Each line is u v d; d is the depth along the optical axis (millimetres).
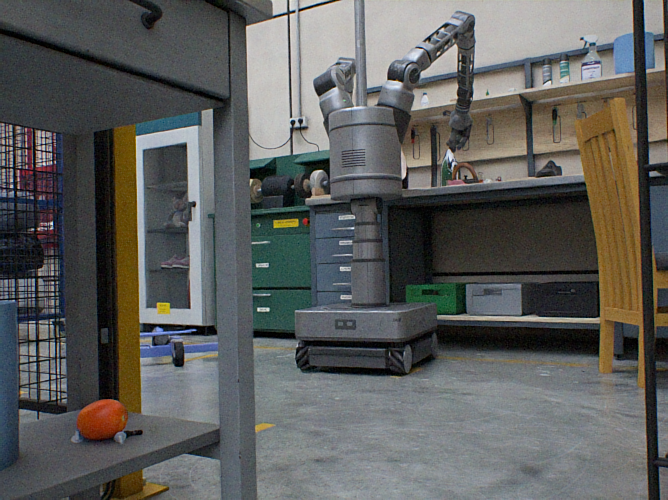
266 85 4970
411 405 2189
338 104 3136
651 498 1038
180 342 3195
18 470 789
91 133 1174
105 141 1311
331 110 3142
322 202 3871
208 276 4607
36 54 715
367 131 2955
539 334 3899
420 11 4304
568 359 3119
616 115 2393
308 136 4769
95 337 1168
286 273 4247
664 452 1589
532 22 3922
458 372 2826
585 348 3492
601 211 2663
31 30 677
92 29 744
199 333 4832
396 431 1852
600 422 1897
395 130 3026
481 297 3472
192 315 4588
